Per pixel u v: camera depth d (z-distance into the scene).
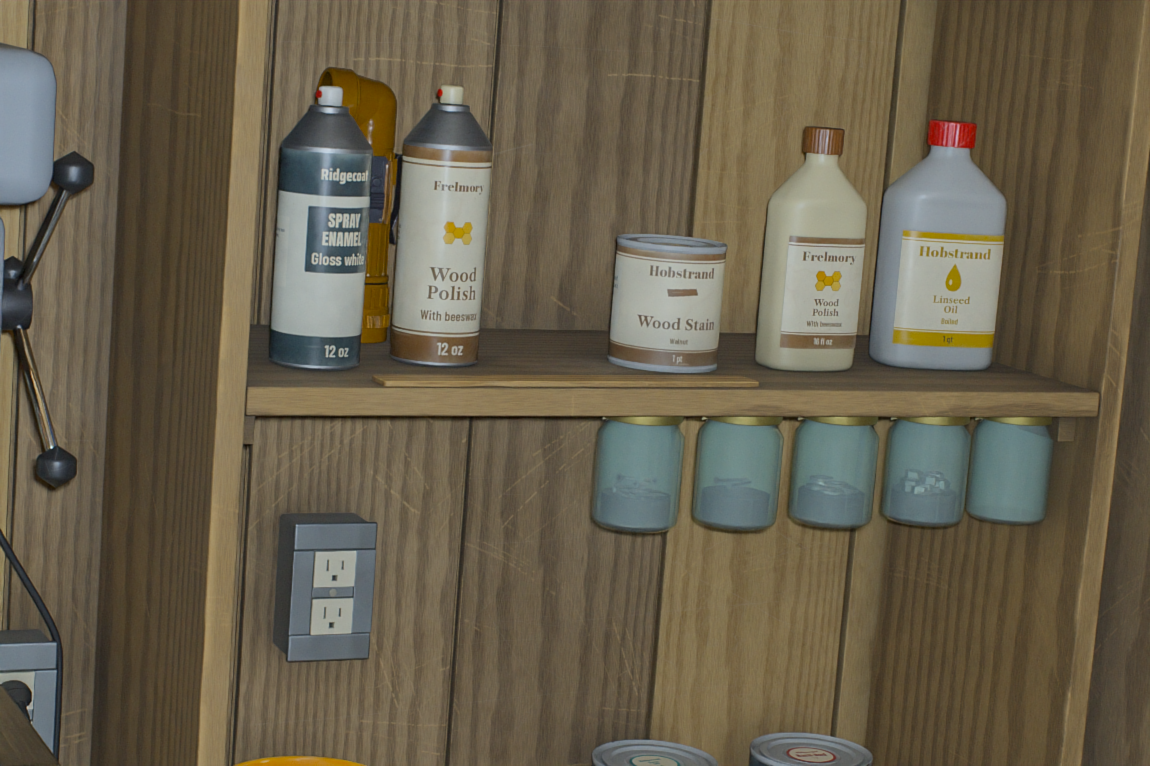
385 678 2.107
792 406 1.872
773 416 1.869
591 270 2.121
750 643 2.249
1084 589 2.010
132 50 1.898
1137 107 1.951
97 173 1.934
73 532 1.975
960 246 2.023
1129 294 1.978
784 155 2.178
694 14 2.119
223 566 1.708
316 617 2.016
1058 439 2.012
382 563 2.088
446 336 1.841
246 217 1.672
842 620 2.295
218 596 1.710
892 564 2.269
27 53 1.509
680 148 2.135
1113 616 2.070
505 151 2.070
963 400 1.934
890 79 2.208
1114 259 1.972
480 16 2.040
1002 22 2.114
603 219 2.117
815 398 1.879
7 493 1.948
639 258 1.908
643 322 1.911
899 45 2.211
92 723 2.000
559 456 2.139
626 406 1.815
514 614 2.147
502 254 2.085
